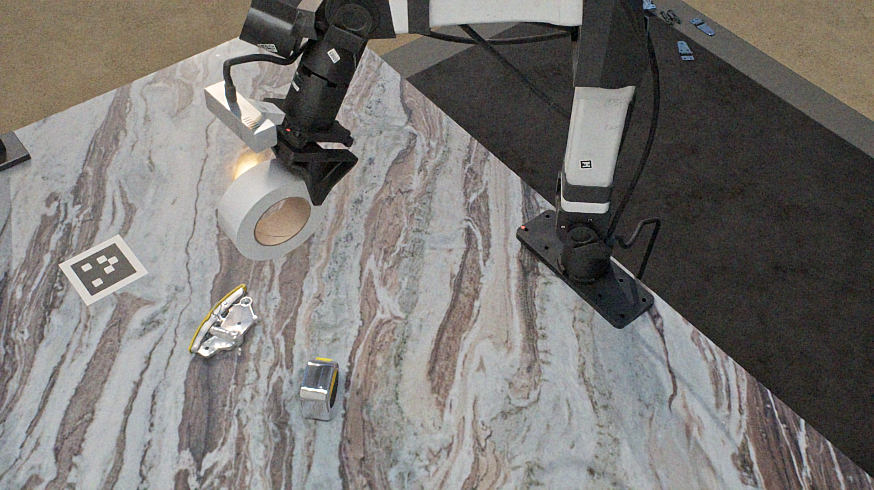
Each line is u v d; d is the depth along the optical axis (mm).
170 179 1205
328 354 1032
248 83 1338
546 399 1002
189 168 1219
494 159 1250
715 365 1039
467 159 1248
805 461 964
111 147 1240
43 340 1033
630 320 1067
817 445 977
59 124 1267
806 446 975
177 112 1291
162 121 1278
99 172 1209
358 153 1249
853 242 2232
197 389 997
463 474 940
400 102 1322
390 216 1174
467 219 1175
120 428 963
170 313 1062
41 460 937
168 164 1223
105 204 1172
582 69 811
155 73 1346
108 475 928
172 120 1280
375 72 1365
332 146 1256
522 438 970
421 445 960
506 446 963
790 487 944
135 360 1019
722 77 2637
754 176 2373
